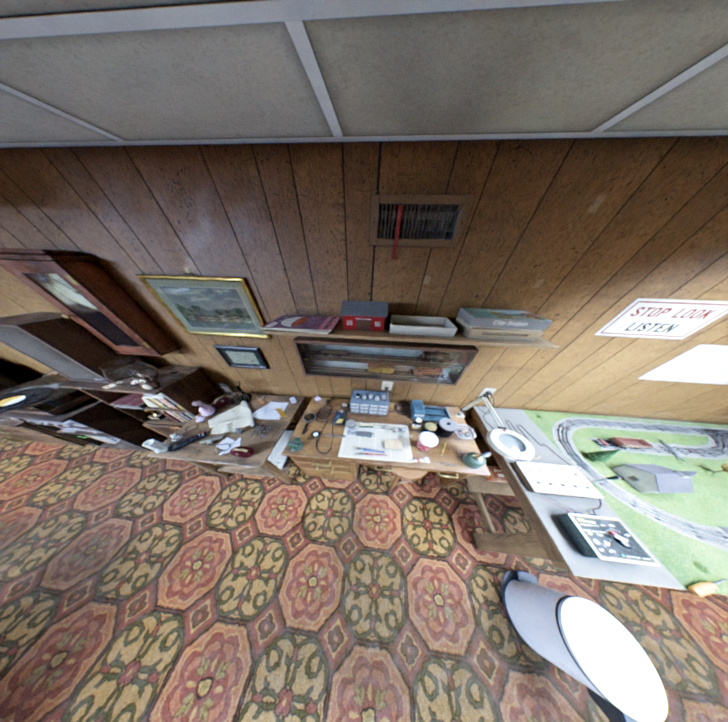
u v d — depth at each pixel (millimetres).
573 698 727
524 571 1026
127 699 706
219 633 835
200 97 350
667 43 247
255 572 1000
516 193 504
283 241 643
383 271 686
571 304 712
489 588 970
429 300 753
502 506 1301
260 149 488
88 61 290
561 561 632
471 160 468
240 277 747
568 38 245
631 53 260
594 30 236
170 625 850
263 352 1080
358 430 1094
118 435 1324
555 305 721
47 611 876
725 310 676
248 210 587
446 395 1230
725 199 478
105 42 263
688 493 803
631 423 1148
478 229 569
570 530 662
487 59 272
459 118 384
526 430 1090
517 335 635
